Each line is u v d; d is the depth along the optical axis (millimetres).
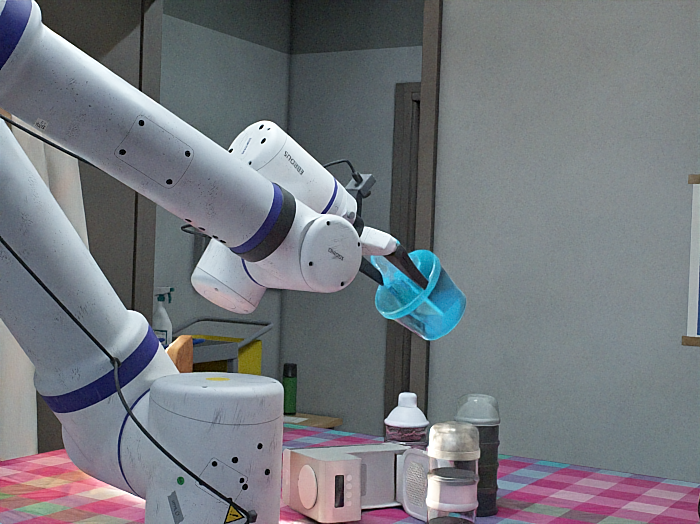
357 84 5423
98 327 1271
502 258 2950
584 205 2836
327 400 5495
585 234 2834
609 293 2801
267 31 5439
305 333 5565
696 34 2698
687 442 2700
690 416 2697
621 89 2791
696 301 2691
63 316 1247
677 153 2718
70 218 2767
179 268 4889
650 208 2750
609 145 2805
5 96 1090
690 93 2704
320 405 5516
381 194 5348
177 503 1181
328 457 1716
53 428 3280
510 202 2940
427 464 1727
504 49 2953
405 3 5291
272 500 1221
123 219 3518
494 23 2969
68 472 2007
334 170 5486
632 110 2776
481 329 2980
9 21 1048
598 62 2822
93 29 3366
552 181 2881
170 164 1186
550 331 2880
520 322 2923
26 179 1218
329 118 5504
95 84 1124
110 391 1275
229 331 5247
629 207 2777
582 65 2843
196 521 1175
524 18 2925
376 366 5354
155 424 1206
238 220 1252
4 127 1216
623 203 2785
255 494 1196
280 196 1291
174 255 4854
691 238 2698
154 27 3700
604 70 2813
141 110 1162
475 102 2995
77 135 1134
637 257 2766
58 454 2168
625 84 2786
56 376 1277
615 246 2794
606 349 2804
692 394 2695
